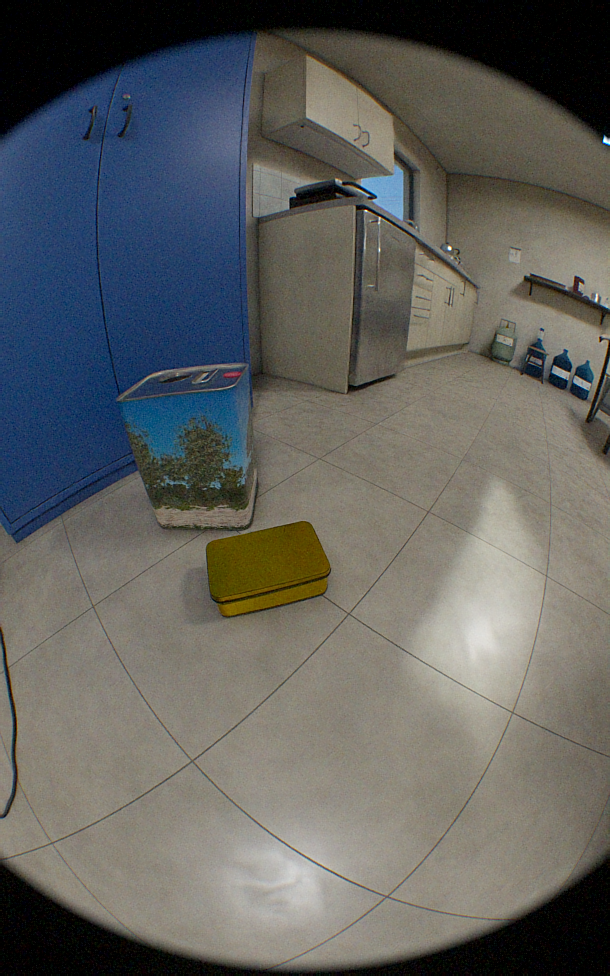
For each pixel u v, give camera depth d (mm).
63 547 517
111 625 393
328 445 858
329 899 87
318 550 458
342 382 1211
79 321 433
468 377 1766
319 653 387
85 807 142
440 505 647
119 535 559
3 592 390
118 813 155
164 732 274
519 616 402
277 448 841
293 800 216
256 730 293
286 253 998
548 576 461
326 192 763
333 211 749
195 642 391
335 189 723
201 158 343
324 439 887
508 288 2247
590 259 1204
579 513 618
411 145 1093
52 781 152
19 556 477
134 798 183
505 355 2572
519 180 1098
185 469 485
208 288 638
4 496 441
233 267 650
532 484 728
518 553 519
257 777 240
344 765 254
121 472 717
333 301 1014
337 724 301
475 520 605
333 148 720
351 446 856
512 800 158
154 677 337
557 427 1188
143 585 465
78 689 291
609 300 1324
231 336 782
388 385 1383
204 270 595
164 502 533
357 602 455
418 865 116
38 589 419
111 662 342
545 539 546
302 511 630
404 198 1729
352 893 93
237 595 398
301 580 419
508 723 260
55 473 547
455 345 2525
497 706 286
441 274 1466
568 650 323
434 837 149
